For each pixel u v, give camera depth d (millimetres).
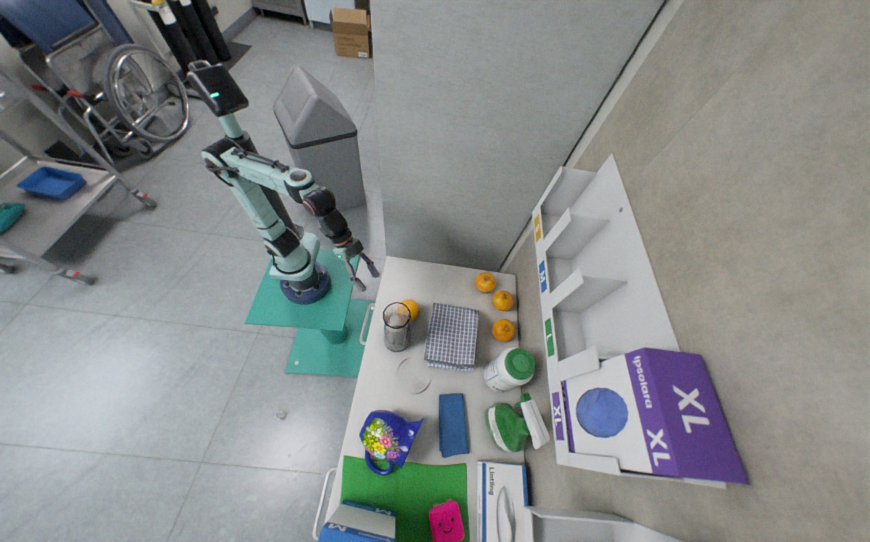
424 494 678
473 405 792
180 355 1508
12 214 1461
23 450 1242
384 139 750
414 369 819
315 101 1427
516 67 580
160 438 1325
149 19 2257
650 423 304
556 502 582
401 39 556
